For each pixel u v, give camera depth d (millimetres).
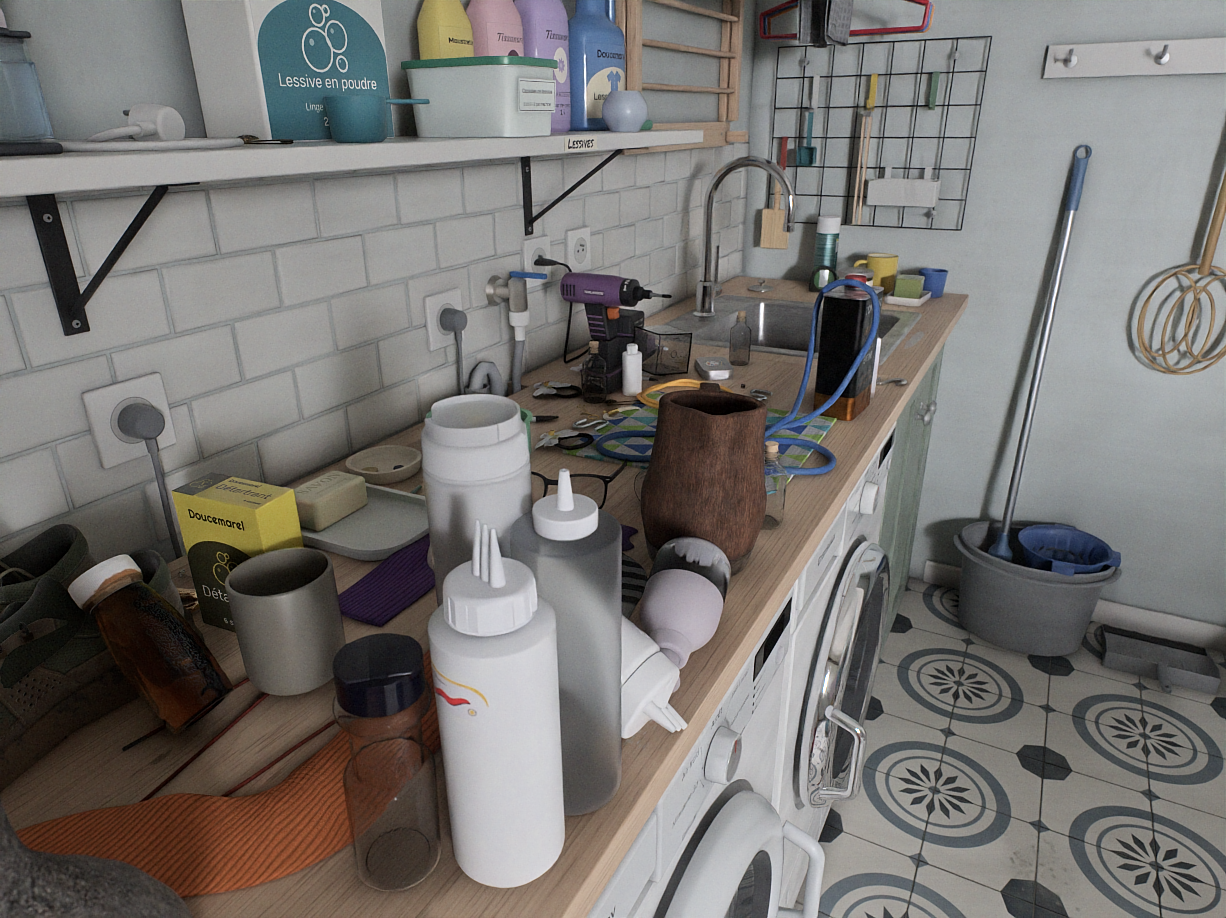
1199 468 2056
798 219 2323
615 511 978
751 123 2294
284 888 502
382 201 1119
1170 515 2125
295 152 690
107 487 851
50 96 740
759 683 890
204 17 797
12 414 759
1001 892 1507
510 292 1349
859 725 1147
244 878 506
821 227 2182
